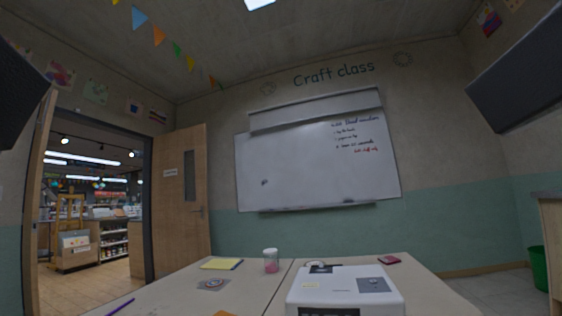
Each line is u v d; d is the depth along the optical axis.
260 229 2.163
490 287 1.171
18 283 0.894
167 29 1.621
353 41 2.052
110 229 3.046
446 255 1.533
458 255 1.496
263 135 2.323
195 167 2.082
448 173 1.642
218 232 2.327
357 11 1.636
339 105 2.008
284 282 0.672
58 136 3.405
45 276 2.029
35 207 0.930
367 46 2.098
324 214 1.971
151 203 2.238
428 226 1.632
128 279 2.179
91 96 1.618
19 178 1.025
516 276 1.184
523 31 1.044
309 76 2.273
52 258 2.914
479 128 1.592
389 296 0.347
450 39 1.791
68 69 1.391
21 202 1.018
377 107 1.950
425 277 0.531
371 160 1.893
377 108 1.949
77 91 1.493
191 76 2.414
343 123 2.043
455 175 1.617
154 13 1.424
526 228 1.273
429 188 1.683
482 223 1.468
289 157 2.176
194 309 0.505
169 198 2.124
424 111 1.798
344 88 2.112
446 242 1.553
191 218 1.993
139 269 2.249
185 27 1.637
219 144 2.526
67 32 1.352
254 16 1.639
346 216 1.899
